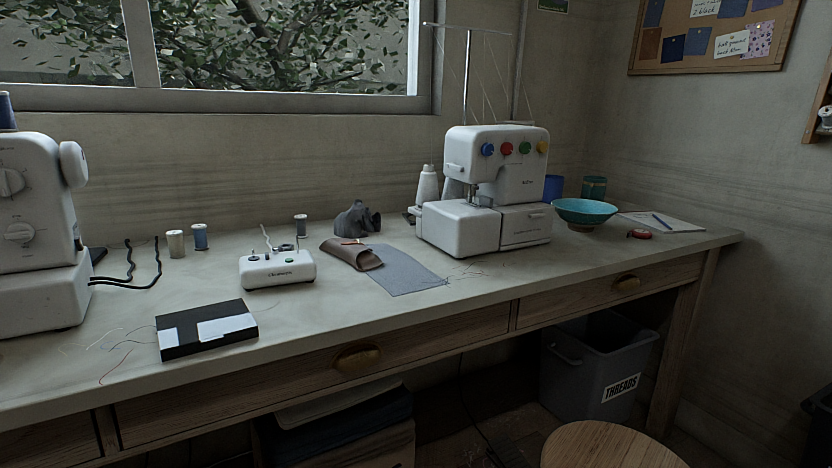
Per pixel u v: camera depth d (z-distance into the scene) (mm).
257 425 1028
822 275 1161
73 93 994
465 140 963
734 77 1278
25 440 556
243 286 788
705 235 1218
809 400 1053
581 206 1291
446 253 1020
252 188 1182
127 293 779
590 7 1573
